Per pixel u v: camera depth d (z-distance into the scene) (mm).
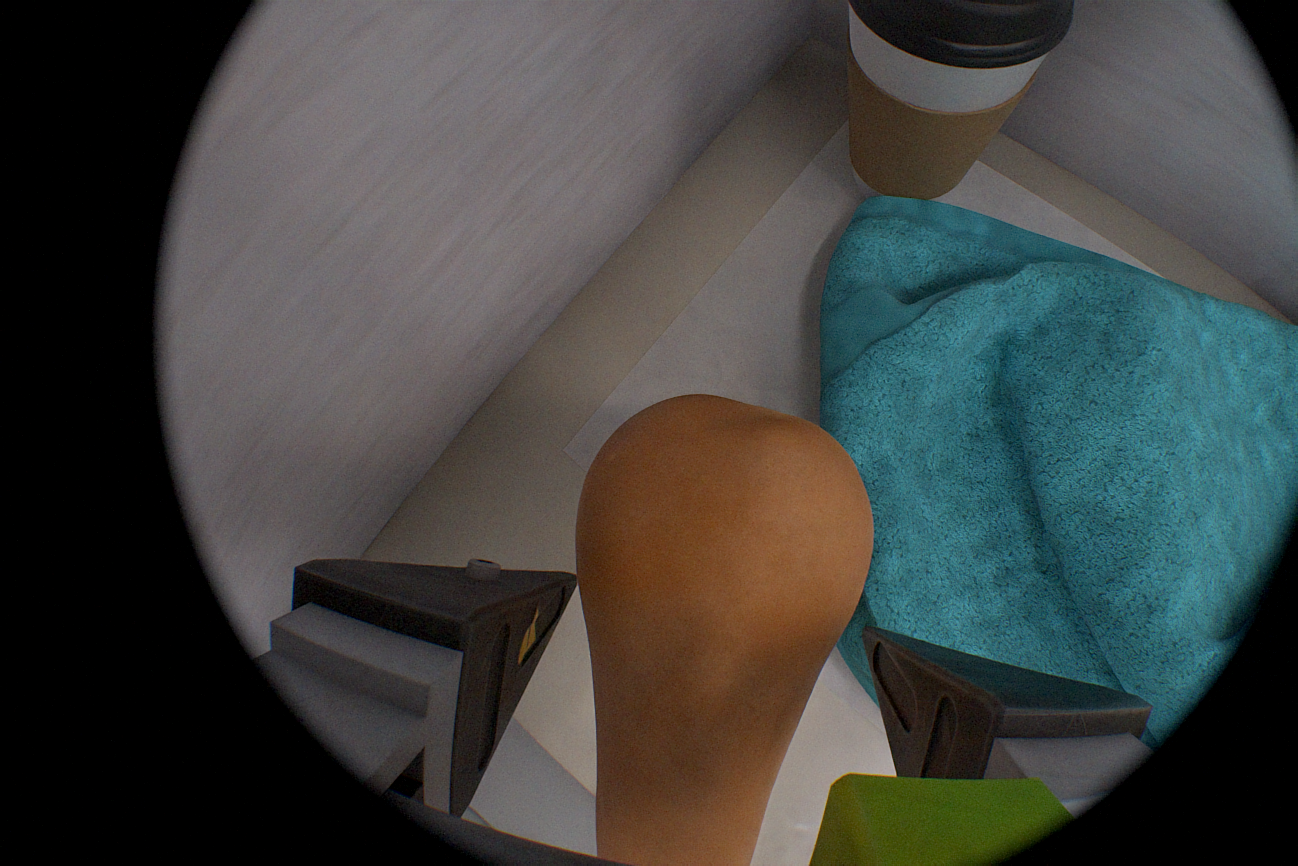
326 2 85
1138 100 170
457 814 57
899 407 162
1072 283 164
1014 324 171
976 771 59
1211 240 192
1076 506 145
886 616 143
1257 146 148
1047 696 63
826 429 167
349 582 59
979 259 194
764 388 200
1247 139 149
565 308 219
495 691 72
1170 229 203
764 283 214
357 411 153
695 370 205
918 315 158
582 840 153
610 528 94
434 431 191
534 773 162
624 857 80
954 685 71
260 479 131
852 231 192
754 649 86
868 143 180
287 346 120
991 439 177
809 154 233
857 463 161
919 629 142
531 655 86
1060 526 149
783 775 157
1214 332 170
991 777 56
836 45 250
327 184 108
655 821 81
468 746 61
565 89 151
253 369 114
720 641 85
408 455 186
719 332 209
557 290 207
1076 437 148
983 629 149
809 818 151
